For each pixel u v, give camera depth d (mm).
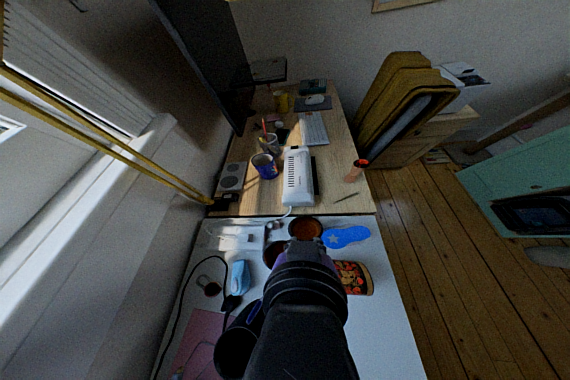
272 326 63
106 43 246
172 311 316
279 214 420
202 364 264
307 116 617
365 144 636
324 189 441
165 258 331
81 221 185
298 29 623
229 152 592
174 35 210
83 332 196
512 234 865
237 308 303
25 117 195
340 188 435
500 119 1100
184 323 302
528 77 810
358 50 693
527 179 791
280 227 382
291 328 61
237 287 276
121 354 246
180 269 369
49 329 171
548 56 716
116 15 262
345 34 638
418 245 947
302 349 54
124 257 245
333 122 603
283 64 632
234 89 386
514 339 691
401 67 446
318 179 463
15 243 179
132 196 260
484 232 936
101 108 226
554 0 546
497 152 1178
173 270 350
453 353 694
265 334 61
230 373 181
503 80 826
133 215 261
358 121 711
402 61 451
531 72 786
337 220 371
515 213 900
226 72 347
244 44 672
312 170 447
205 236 397
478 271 839
